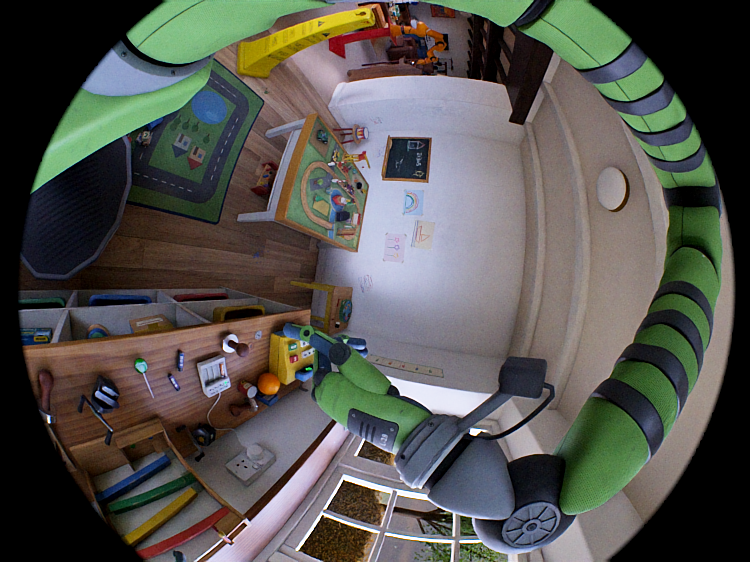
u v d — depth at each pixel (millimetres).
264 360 645
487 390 1091
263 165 1202
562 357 805
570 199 890
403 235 2040
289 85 1070
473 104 1309
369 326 2142
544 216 1279
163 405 253
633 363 51
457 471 79
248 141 1003
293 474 383
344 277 2211
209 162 792
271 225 1487
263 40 467
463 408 1095
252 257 1361
